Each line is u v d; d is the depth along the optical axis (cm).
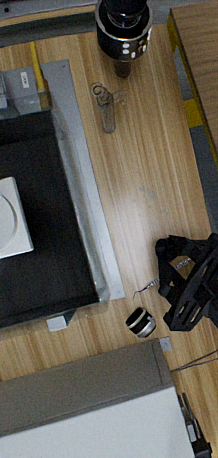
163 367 52.5
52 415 43.6
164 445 46.3
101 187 60.9
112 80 58.5
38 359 61.9
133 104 60.2
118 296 64.0
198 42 64.4
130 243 63.8
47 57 54.7
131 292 65.2
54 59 55.1
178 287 48.2
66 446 42.4
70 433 42.3
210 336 71.0
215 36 65.1
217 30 65.0
